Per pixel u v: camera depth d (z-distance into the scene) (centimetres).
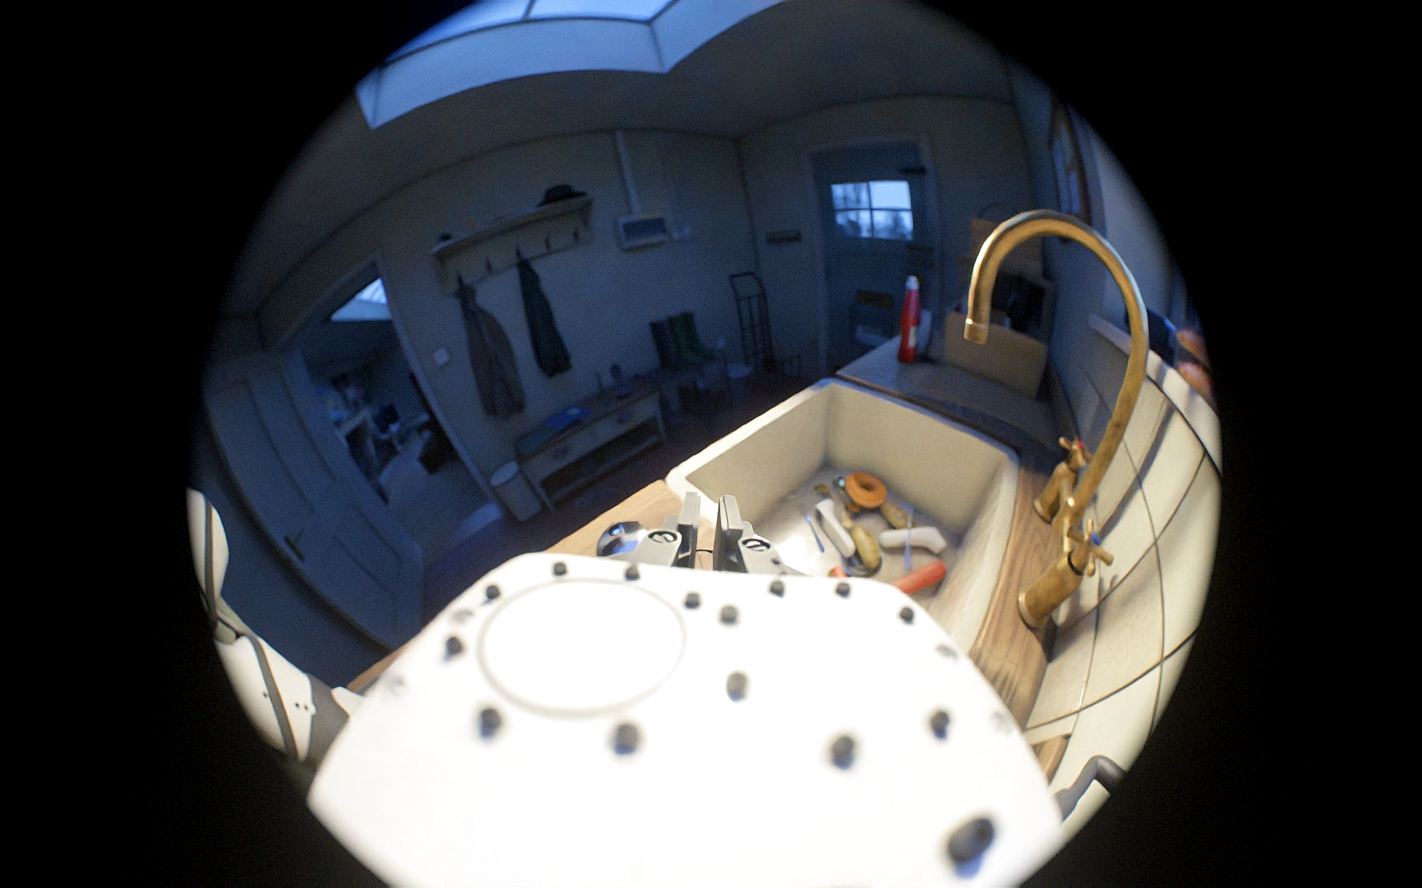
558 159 103.2
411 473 311.7
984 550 25.3
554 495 181.8
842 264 175.3
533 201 112.2
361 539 96.9
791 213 175.2
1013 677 12.6
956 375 54.0
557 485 189.8
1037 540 21.2
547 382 176.4
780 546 58.8
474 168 75.5
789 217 179.0
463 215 90.4
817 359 246.4
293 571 37.1
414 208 65.9
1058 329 37.8
